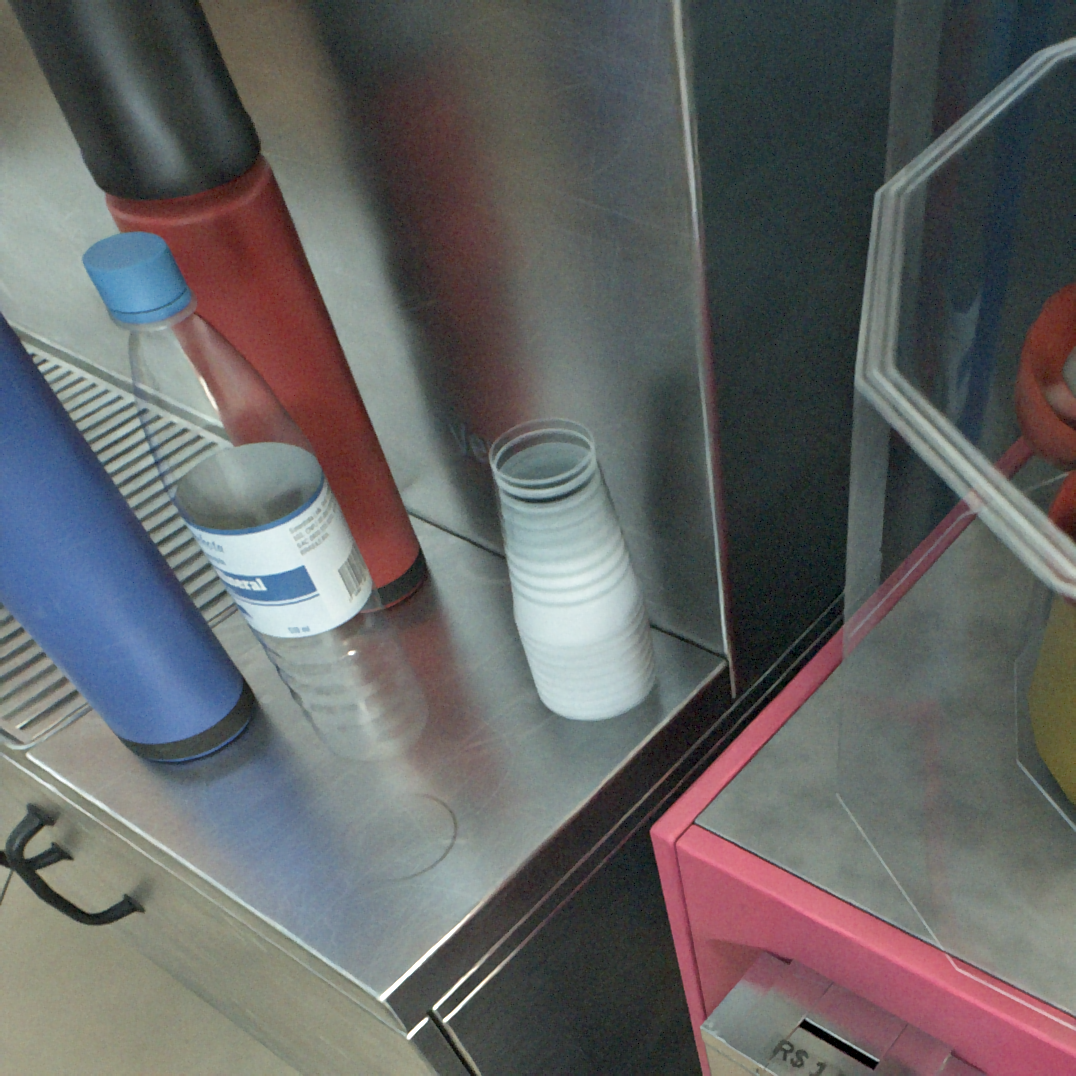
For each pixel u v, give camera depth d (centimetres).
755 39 38.4
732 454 48.3
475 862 50.6
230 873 51.7
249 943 59.5
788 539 55.9
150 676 51.8
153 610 50.3
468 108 43.0
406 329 54.8
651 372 46.2
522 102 41.2
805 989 33.0
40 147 64.7
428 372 56.2
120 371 79.3
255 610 46.3
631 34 36.8
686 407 46.3
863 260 49.6
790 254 45.2
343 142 48.6
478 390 54.6
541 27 38.7
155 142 43.6
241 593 45.7
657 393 46.9
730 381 45.7
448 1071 54.5
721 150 39.4
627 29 36.7
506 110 41.9
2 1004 150.5
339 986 50.3
